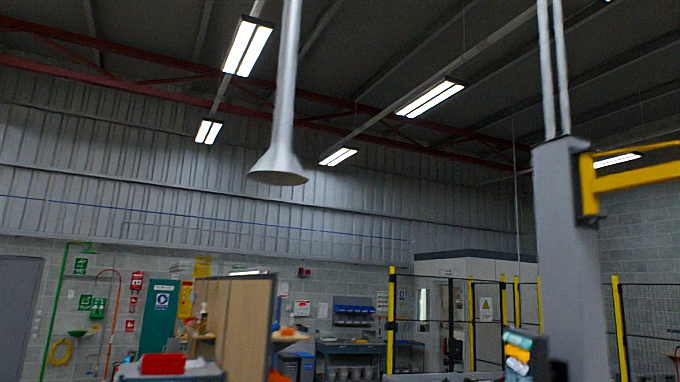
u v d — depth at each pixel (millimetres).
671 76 7177
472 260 8147
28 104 7260
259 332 2598
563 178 1522
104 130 7761
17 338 6587
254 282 2889
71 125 7554
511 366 1516
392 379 5294
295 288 8552
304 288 8629
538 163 1632
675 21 5799
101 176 7511
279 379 2605
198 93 8612
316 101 8142
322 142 9570
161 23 6453
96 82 6492
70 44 7169
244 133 8853
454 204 10806
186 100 7008
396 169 10262
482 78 7285
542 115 8941
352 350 8162
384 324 9190
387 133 10090
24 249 6834
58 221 7227
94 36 6567
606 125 9270
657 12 5641
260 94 8657
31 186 7166
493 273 8299
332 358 8591
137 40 6944
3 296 6614
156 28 6588
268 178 2911
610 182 1373
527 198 11646
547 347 1279
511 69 7222
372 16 6030
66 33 6449
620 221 9257
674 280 8161
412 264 9800
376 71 7520
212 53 7216
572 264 1442
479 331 7896
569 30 5819
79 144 7567
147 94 6810
